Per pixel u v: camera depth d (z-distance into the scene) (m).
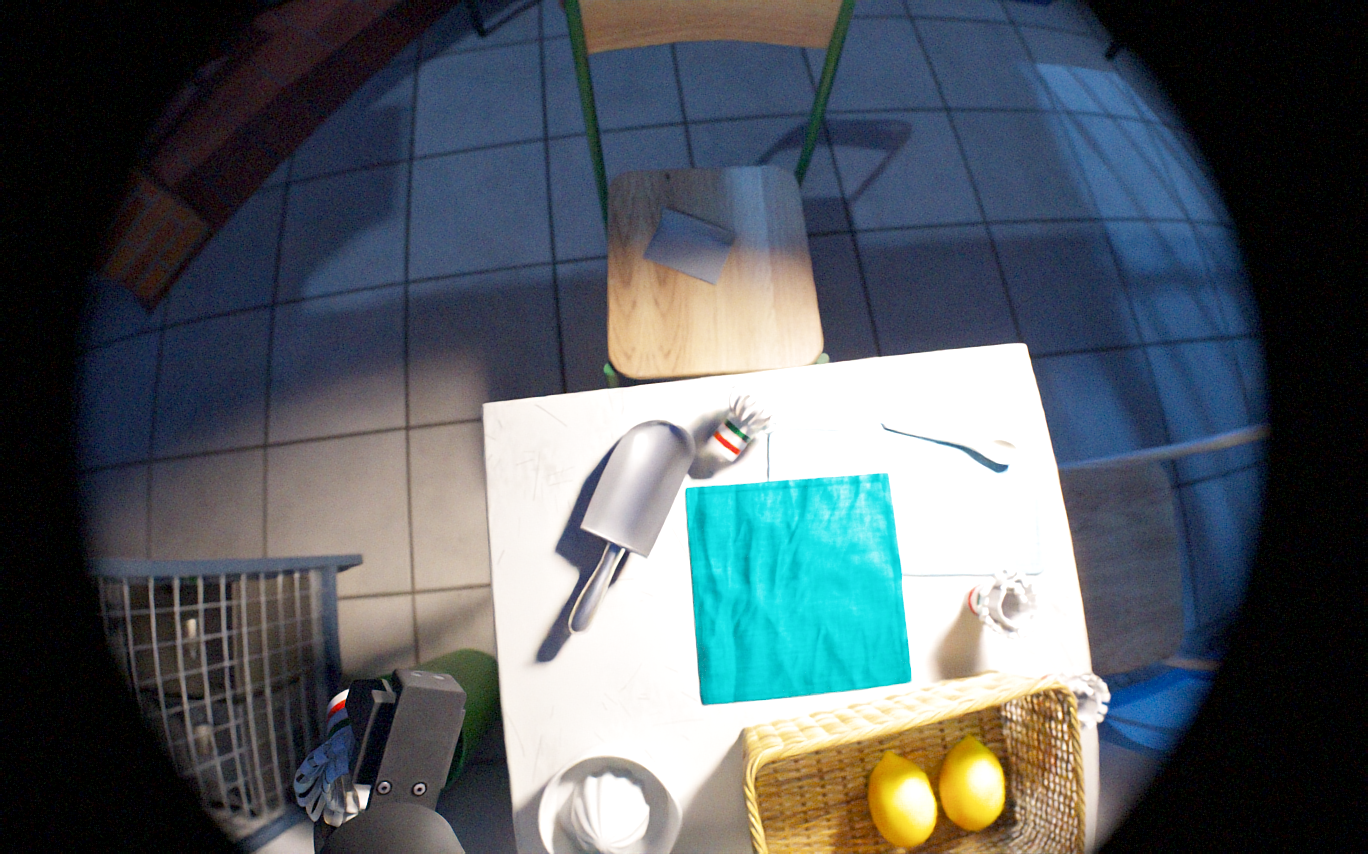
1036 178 1.411
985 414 0.534
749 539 0.509
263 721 0.840
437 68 1.496
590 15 0.628
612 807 0.413
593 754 0.437
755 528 0.510
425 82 1.486
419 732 0.188
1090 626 0.737
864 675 0.483
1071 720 0.379
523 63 1.493
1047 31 1.542
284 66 1.520
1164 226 1.386
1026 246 1.365
